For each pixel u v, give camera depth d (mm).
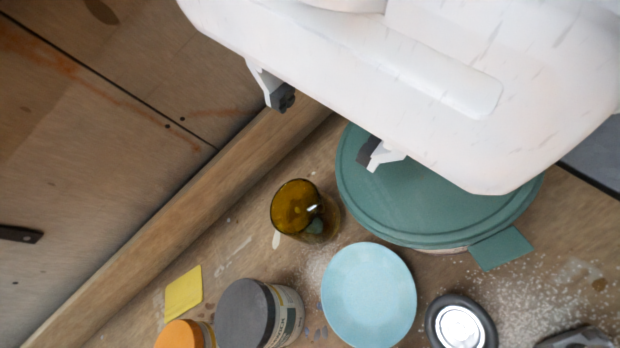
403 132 113
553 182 278
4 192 348
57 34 279
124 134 377
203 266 481
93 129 353
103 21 291
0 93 286
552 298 241
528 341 236
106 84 329
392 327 286
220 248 479
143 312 509
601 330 218
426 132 105
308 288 363
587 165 347
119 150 387
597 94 63
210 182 449
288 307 321
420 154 116
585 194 261
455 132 97
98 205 426
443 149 106
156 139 405
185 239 507
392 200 224
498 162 94
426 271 301
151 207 479
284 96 179
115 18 294
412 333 282
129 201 449
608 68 59
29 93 298
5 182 342
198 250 506
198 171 481
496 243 181
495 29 66
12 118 305
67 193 390
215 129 444
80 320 506
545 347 214
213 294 442
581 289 234
